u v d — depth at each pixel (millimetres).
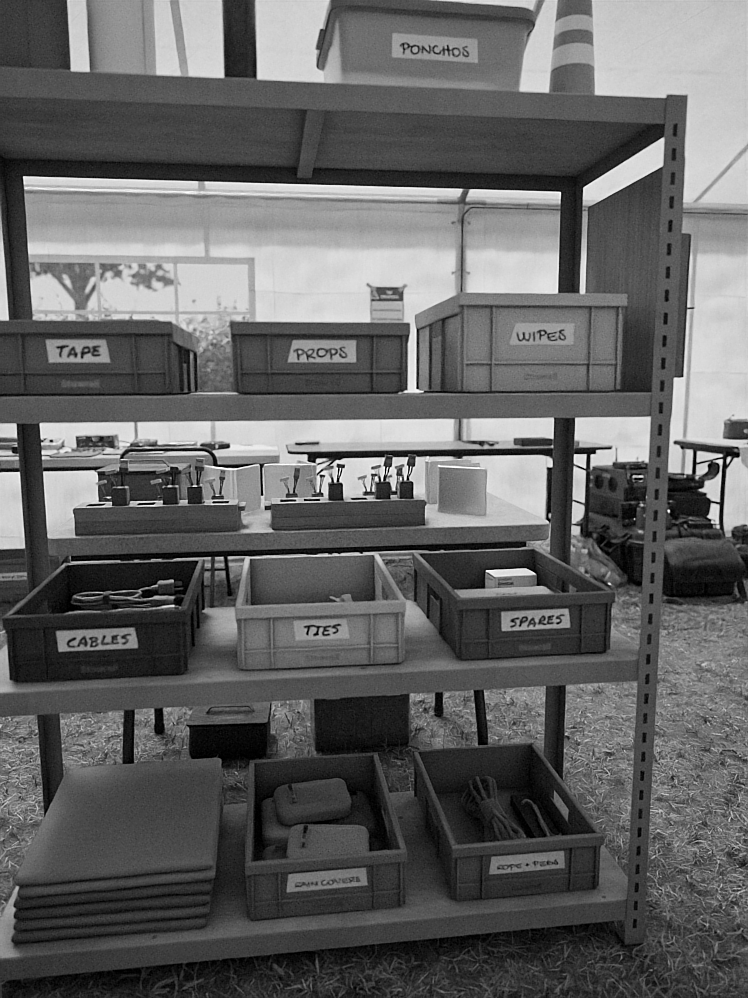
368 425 4717
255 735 2245
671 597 3945
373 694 1352
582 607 1414
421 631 1573
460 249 4626
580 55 1374
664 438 1351
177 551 1798
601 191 4648
